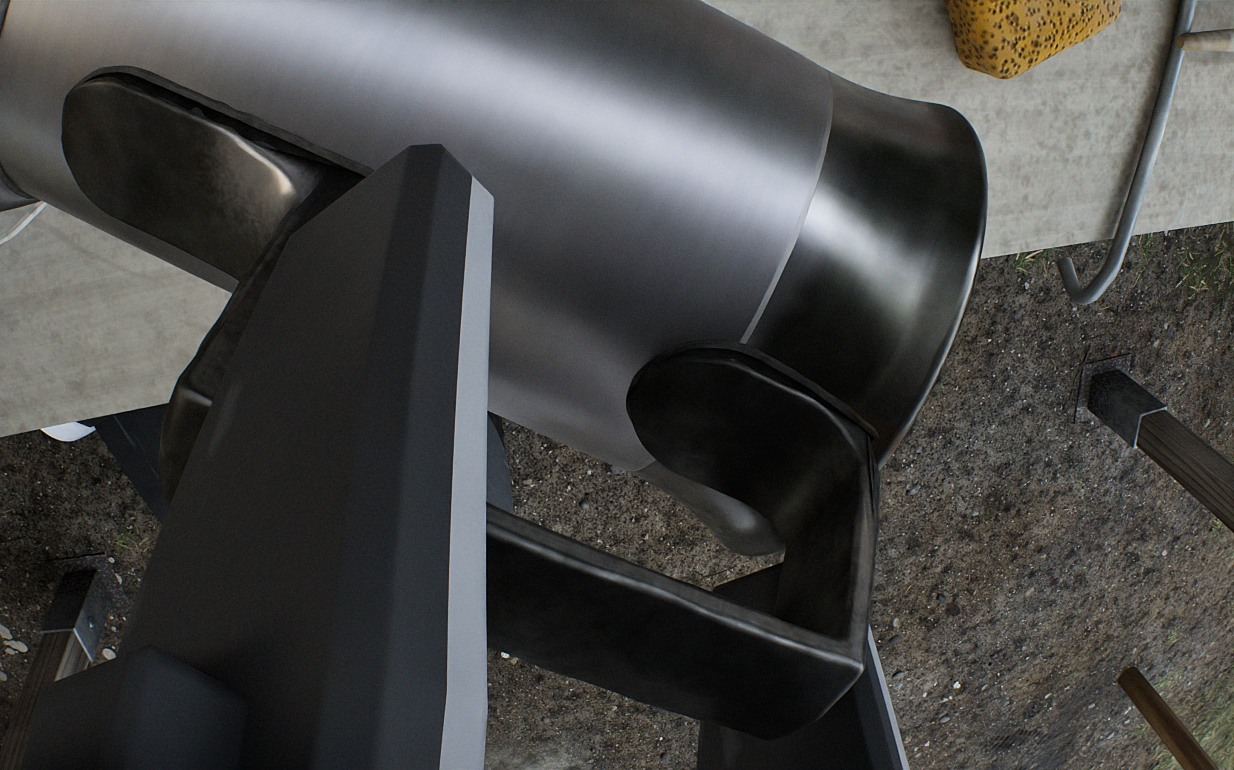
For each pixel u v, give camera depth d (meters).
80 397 0.353
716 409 0.115
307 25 0.099
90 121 0.099
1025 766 1.997
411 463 0.050
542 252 0.109
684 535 1.414
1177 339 1.473
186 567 0.055
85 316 0.339
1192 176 0.420
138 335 0.348
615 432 0.126
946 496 1.499
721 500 0.132
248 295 0.083
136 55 0.097
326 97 0.101
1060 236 0.419
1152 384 1.505
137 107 0.096
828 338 0.113
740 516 0.132
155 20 0.096
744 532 0.135
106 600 1.234
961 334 1.358
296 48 0.099
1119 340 1.439
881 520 1.489
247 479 0.056
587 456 1.315
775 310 0.113
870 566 0.097
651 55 0.110
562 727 1.557
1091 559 1.678
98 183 0.104
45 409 0.351
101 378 0.352
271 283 0.077
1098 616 1.776
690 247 0.110
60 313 0.335
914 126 0.124
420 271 0.062
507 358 0.118
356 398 0.053
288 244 0.081
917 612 1.614
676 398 0.116
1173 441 1.251
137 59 0.097
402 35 0.101
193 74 0.098
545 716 1.536
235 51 0.098
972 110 0.380
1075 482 1.564
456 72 0.103
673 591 0.082
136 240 0.120
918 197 0.116
